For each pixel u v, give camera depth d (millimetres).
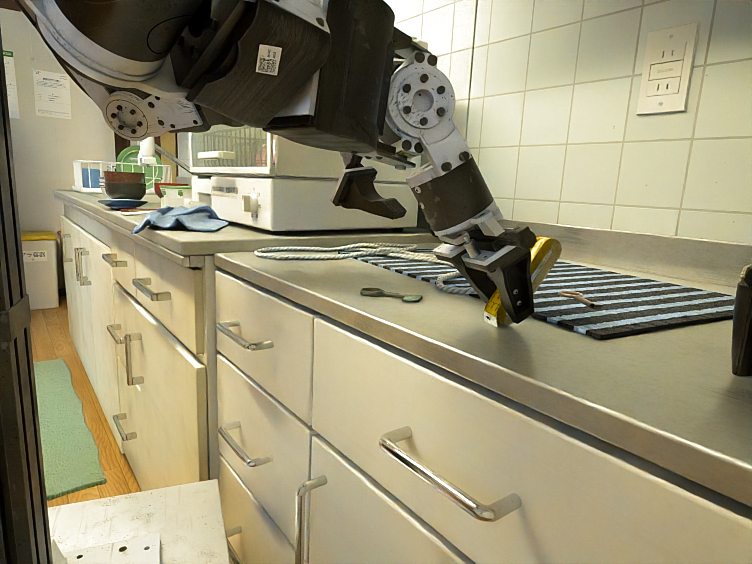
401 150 372
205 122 584
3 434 398
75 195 1955
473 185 386
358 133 312
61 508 660
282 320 594
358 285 574
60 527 625
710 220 701
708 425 259
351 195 539
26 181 3398
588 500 288
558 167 884
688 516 245
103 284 1491
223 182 1010
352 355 477
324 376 524
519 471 326
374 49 312
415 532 421
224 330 661
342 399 498
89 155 3590
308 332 544
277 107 291
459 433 368
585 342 394
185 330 834
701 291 612
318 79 292
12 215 412
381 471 454
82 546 595
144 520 644
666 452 250
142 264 1056
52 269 3279
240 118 292
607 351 374
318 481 532
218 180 1032
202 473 834
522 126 937
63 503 1383
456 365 364
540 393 307
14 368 397
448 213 390
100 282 1537
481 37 996
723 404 287
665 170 743
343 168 913
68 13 219
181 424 894
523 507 326
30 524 424
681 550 249
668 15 722
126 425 1393
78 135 3527
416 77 355
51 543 490
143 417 1170
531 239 335
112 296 1389
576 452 291
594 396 290
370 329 447
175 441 940
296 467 597
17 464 407
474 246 382
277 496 650
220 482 839
